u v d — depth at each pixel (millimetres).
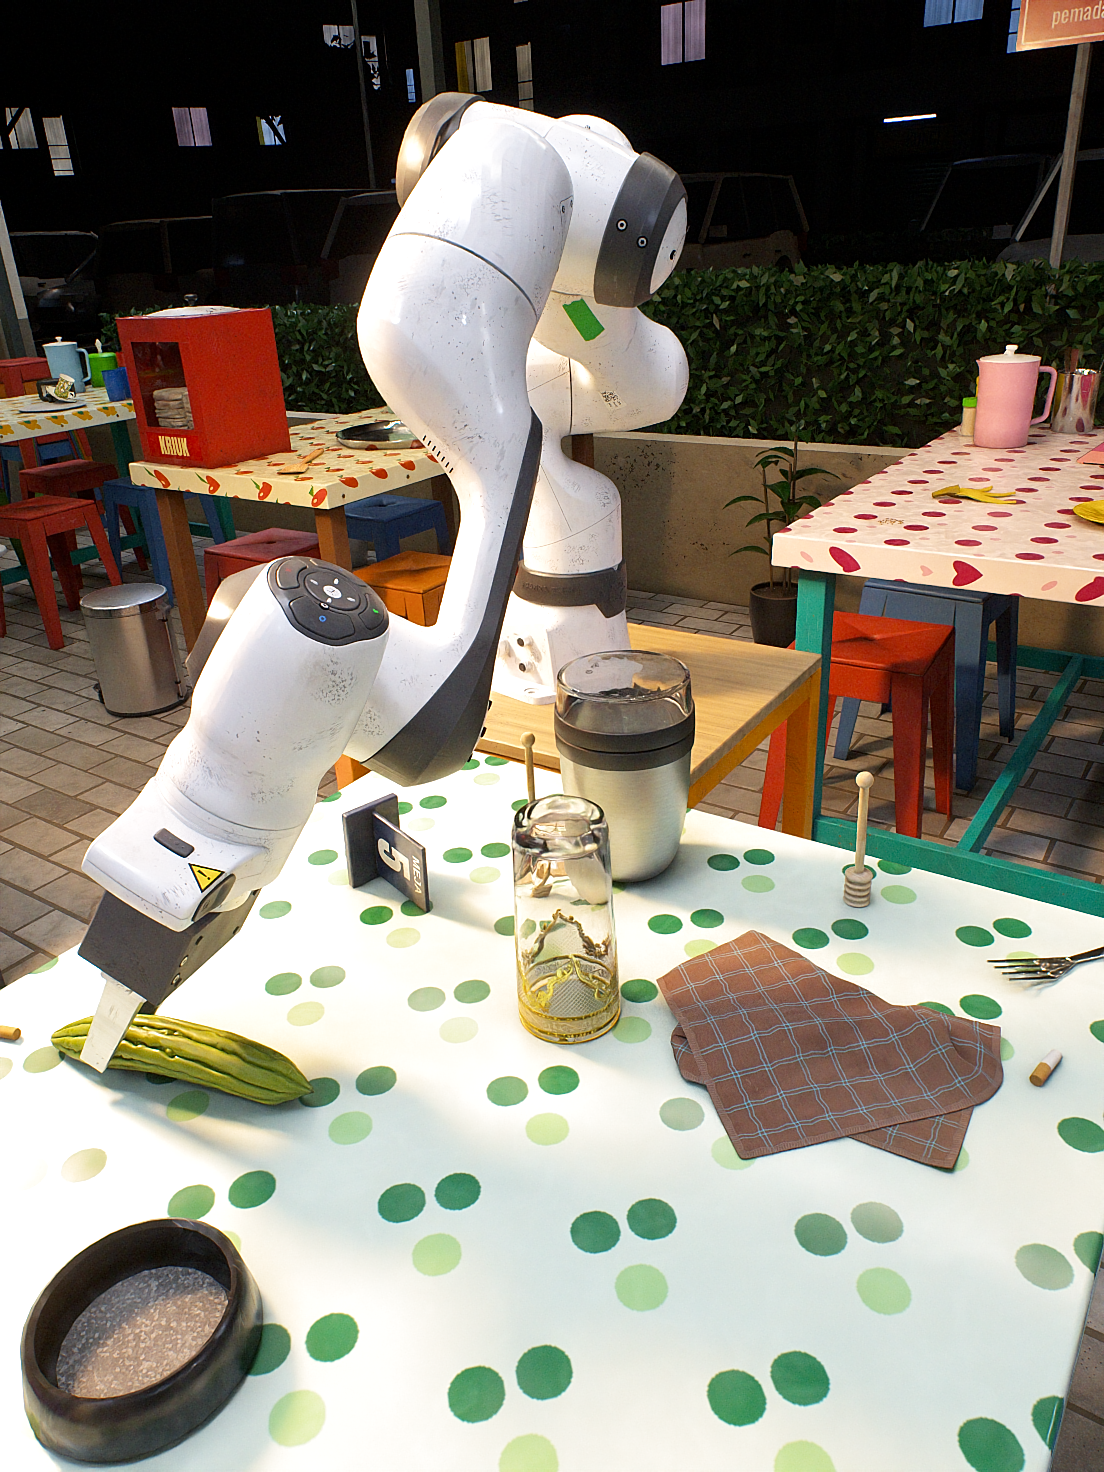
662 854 842
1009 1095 634
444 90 3584
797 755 1321
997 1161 591
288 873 900
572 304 930
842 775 2575
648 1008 721
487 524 681
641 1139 618
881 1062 655
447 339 650
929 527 1785
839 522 1844
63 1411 460
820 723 1938
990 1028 677
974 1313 510
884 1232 553
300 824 610
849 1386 481
